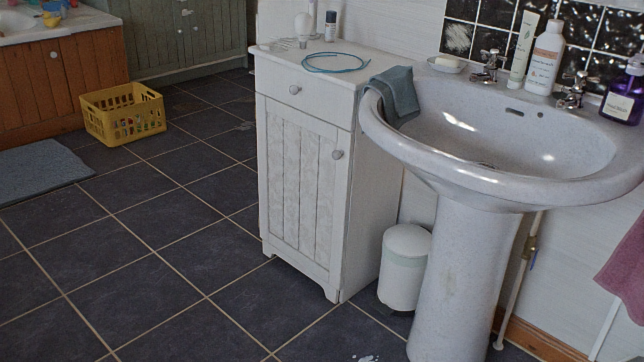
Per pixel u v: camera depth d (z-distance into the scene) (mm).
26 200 2223
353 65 1460
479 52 1387
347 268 1690
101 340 1586
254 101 3293
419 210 1750
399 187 1736
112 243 1994
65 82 2692
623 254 1229
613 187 935
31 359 1513
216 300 1752
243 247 2005
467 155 1298
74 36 2637
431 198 1694
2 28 2862
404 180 1750
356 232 1642
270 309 1726
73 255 1923
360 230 1655
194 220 2146
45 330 1609
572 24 1201
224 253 1969
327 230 1652
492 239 1249
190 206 2235
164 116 2825
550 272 1481
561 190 921
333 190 1561
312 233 1715
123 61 2879
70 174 2390
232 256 1955
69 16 2778
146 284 1805
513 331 1627
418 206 1747
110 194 2291
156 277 1838
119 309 1698
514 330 1623
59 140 2718
